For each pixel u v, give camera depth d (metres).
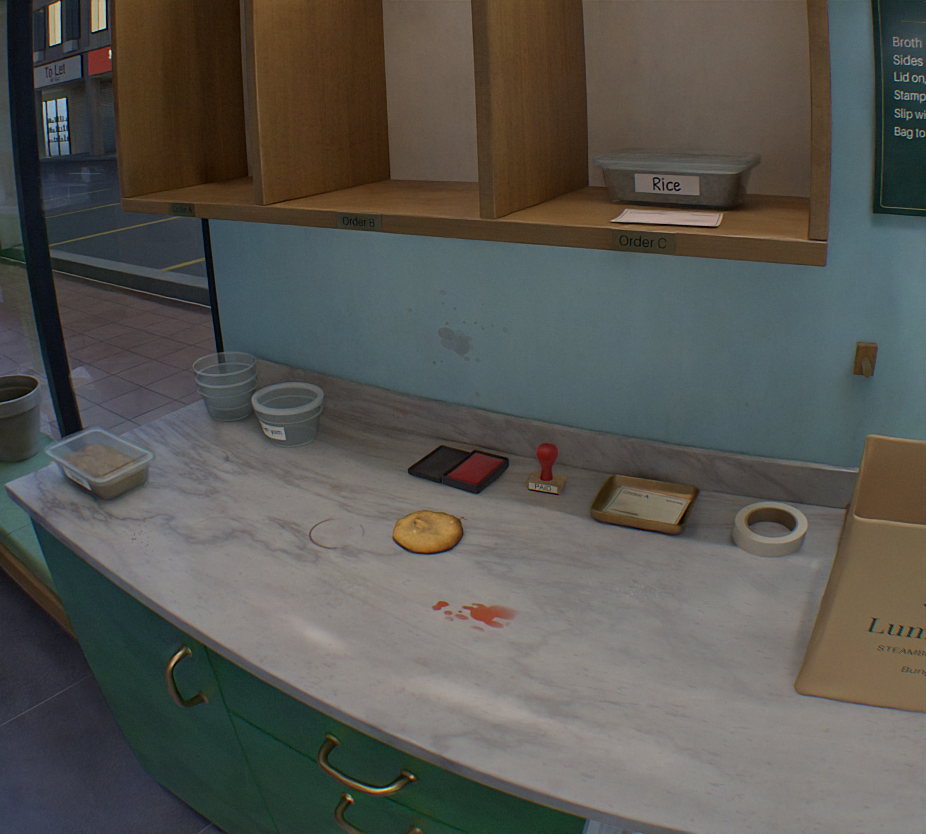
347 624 0.654
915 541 0.406
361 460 1.023
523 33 0.706
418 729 0.502
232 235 1.291
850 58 0.694
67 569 0.878
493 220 0.677
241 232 1.276
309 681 0.565
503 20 0.667
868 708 0.427
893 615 0.418
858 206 0.720
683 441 0.892
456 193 0.871
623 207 0.717
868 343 0.727
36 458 1.772
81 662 1.453
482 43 0.648
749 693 0.492
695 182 0.675
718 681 0.518
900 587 0.414
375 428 1.131
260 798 0.752
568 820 0.442
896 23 0.647
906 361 0.710
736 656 0.546
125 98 0.986
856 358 0.730
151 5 1.006
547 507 0.870
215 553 0.777
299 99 0.878
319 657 0.600
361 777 0.584
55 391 1.944
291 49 0.857
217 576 0.730
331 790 0.629
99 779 1.062
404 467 0.999
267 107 0.831
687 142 0.814
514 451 1.020
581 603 0.669
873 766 0.359
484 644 0.616
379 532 0.831
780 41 0.727
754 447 0.837
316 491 0.934
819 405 0.781
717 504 0.827
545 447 0.898
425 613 0.671
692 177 0.675
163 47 1.037
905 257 0.696
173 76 1.061
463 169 0.989
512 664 0.584
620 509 0.835
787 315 0.790
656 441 0.906
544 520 0.840
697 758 0.429
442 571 0.746
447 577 0.734
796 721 0.441
